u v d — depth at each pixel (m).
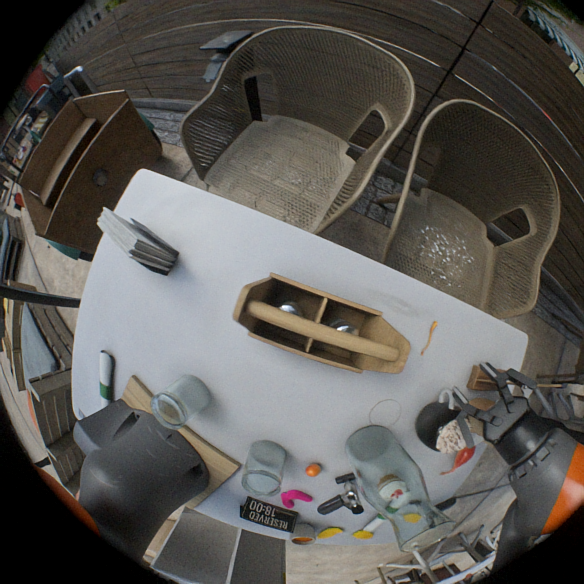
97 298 0.313
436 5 0.260
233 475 0.277
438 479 0.305
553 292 1.266
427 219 0.708
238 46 0.459
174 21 0.423
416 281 0.393
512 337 0.394
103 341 0.297
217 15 0.443
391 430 0.331
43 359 0.408
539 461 0.082
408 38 0.438
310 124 0.737
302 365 0.344
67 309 0.829
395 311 0.378
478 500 0.800
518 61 0.281
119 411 0.232
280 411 0.323
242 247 0.372
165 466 0.188
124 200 0.362
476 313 0.394
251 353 0.339
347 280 0.380
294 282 0.302
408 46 0.471
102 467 0.088
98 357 0.286
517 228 1.016
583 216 0.565
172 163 1.125
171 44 0.585
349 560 0.580
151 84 0.923
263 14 0.456
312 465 0.287
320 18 0.455
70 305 0.459
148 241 0.279
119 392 0.279
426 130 0.473
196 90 0.987
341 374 0.347
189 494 0.186
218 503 0.246
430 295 0.390
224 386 0.321
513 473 0.103
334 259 0.385
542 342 1.159
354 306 0.304
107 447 0.135
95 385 0.266
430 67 0.516
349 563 0.558
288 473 0.293
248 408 0.317
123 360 0.298
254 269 0.367
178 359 0.319
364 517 0.270
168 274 0.347
